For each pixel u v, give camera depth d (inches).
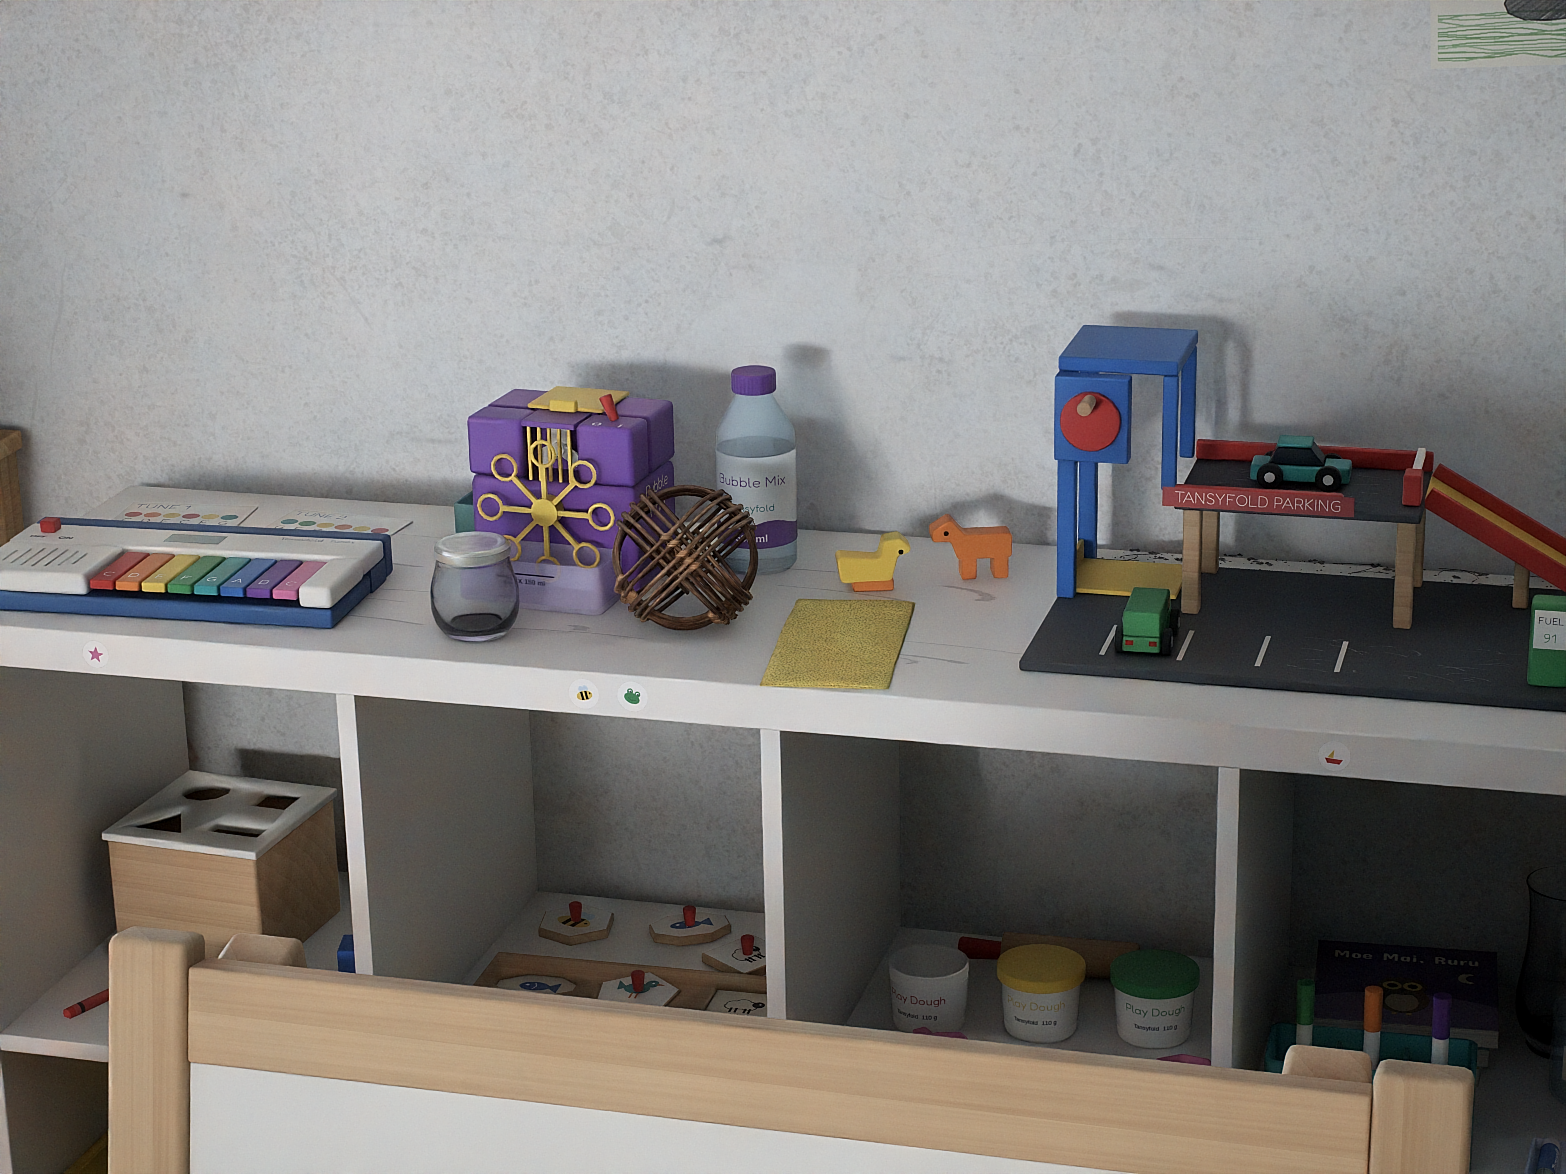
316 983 48.51
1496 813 105.36
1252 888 95.67
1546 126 97.74
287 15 108.04
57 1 110.24
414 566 105.15
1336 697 91.68
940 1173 46.26
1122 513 105.56
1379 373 101.66
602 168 106.69
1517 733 88.68
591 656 96.34
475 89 107.03
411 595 102.28
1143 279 102.79
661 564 100.65
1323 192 100.28
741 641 97.37
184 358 113.40
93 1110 112.58
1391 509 95.30
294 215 110.39
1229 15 99.30
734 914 113.37
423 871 104.34
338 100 108.53
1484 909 106.57
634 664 95.58
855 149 104.04
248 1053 48.97
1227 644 95.17
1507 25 97.01
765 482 102.34
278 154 109.81
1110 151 101.73
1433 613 97.49
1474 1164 95.13
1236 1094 44.77
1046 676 93.84
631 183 106.57
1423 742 88.48
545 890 116.42
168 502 112.79
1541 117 97.70
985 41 101.69
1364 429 102.38
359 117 108.52
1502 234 99.17
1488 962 104.10
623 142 106.18
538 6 105.46
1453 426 101.55
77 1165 110.17
